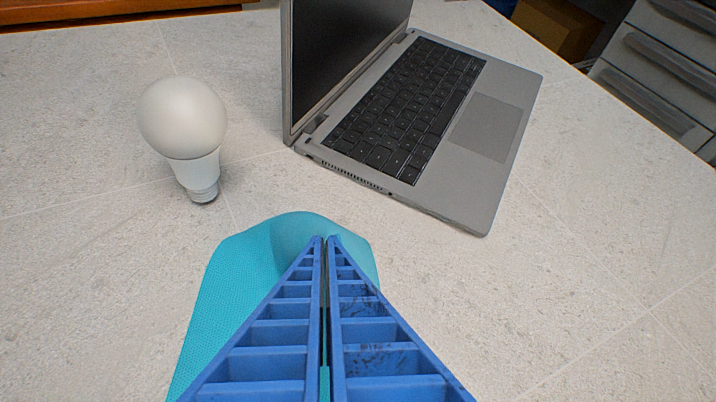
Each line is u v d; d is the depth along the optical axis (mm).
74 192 333
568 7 1762
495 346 295
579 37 1677
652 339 317
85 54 457
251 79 469
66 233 307
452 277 329
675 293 350
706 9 1035
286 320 106
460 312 309
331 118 421
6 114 380
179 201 341
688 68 1088
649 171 458
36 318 264
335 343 95
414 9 655
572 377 288
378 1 442
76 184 338
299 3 299
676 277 361
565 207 401
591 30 1687
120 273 292
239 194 355
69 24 602
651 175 454
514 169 428
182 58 477
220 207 343
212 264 305
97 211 324
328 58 388
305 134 401
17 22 561
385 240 344
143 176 354
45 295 275
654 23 1146
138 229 318
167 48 487
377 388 81
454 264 338
